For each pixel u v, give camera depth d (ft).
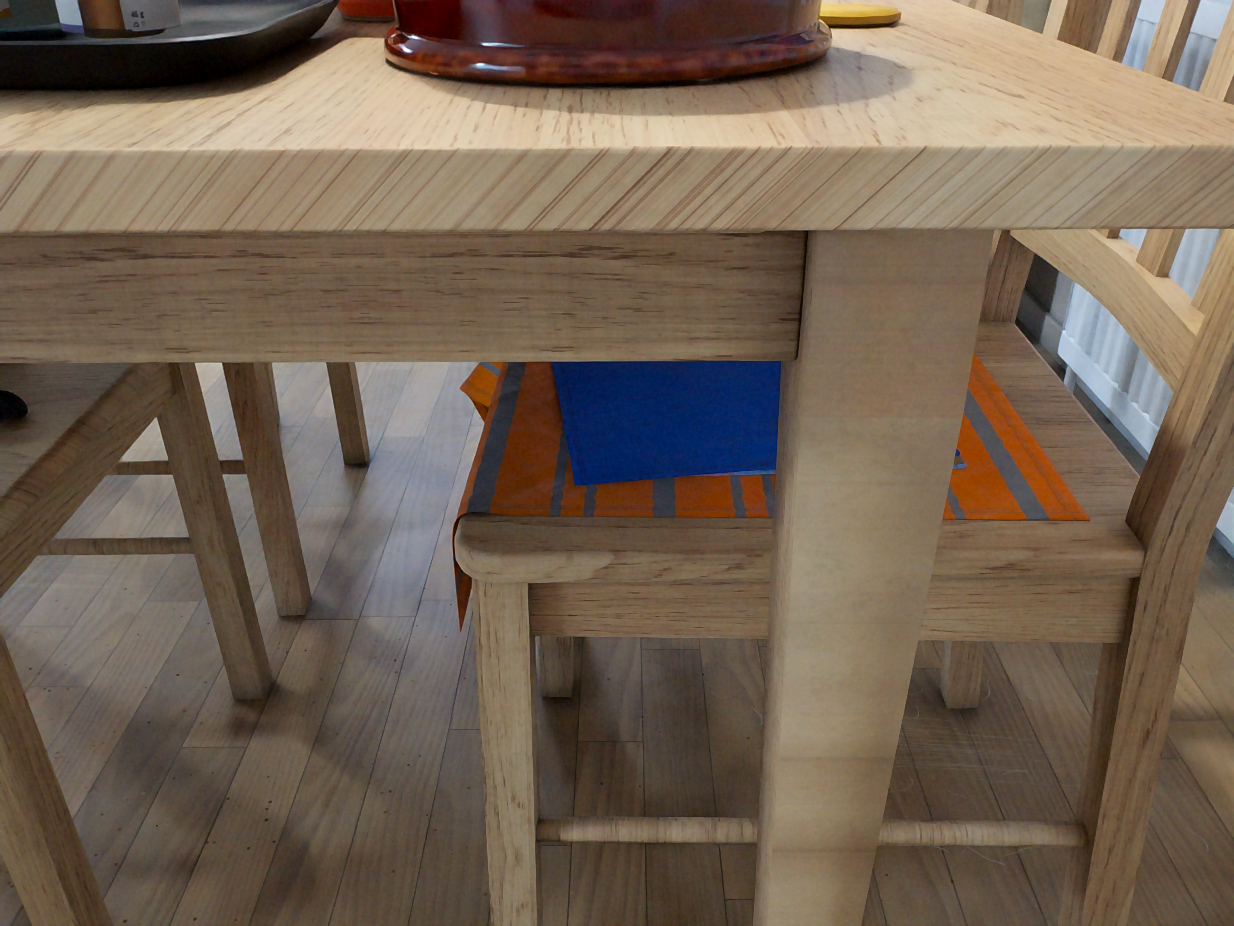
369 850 3.272
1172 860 3.224
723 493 2.239
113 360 1.425
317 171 0.962
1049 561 2.053
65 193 0.973
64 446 2.478
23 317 1.395
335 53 1.480
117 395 2.737
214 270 1.363
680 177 0.964
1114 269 2.421
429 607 4.365
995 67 1.342
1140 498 2.079
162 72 1.210
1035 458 2.367
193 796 3.469
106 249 1.350
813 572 1.510
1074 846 2.476
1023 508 2.179
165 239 1.343
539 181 0.966
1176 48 2.303
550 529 2.123
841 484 1.436
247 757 3.622
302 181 0.967
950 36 1.606
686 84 1.242
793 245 1.344
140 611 4.351
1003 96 1.164
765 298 1.378
